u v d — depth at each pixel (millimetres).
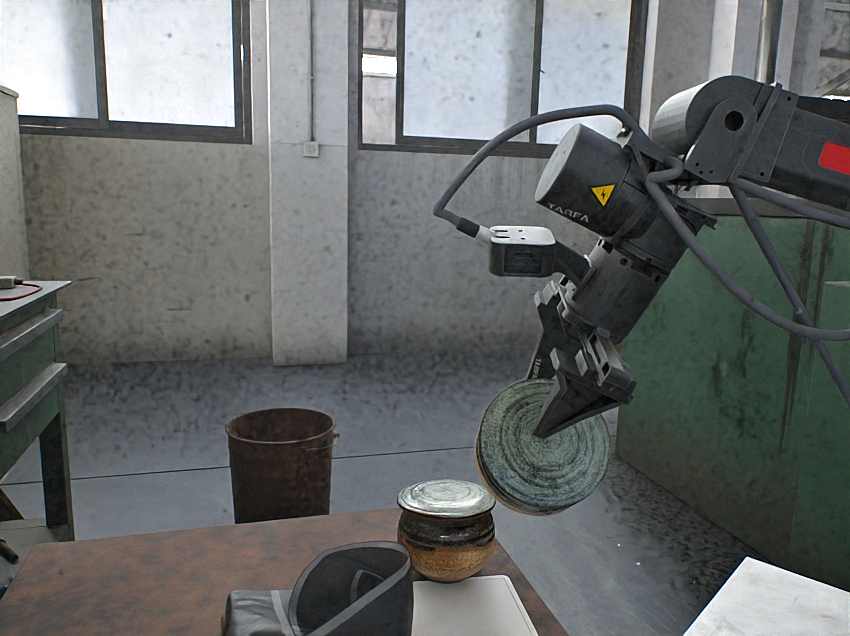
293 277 3986
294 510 1824
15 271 3559
